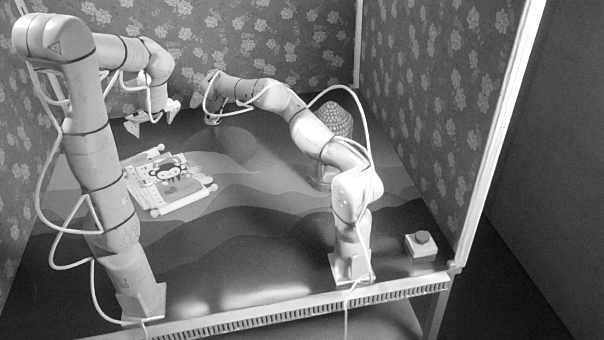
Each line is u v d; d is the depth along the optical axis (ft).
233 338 5.380
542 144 6.031
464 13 3.418
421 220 4.562
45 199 5.019
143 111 4.008
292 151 5.524
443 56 3.857
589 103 5.126
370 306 5.644
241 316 3.807
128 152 5.635
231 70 6.153
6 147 4.411
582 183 5.425
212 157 5.492
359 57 6.327
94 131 2.701
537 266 6.555
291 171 5.231
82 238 4.547
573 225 5.689
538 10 2.601
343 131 4.460
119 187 3.020
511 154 6.758
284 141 5.689
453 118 3.847
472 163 3.641
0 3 4.726
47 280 4.160
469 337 6.099
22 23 2.387
